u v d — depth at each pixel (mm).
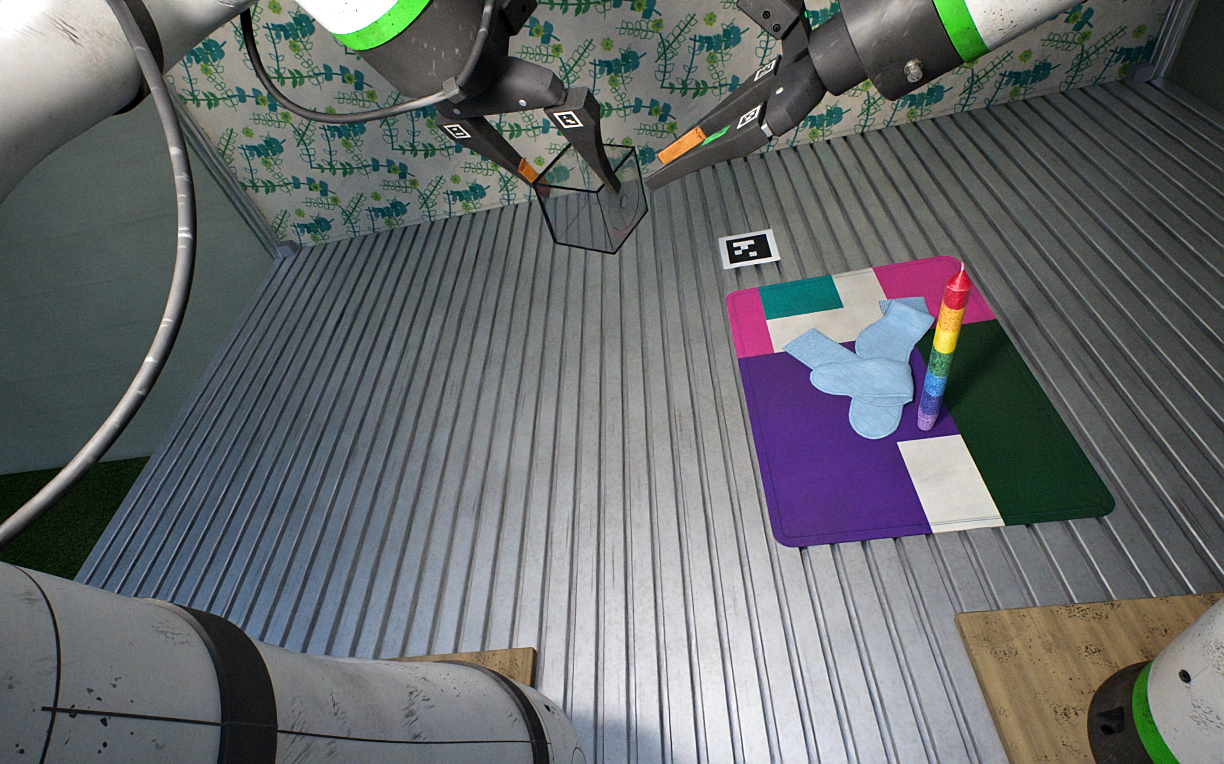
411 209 1420
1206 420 705
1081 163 1058
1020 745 530
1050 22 1132
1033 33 1145
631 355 988
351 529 877
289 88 1228
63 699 134
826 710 596
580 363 1009
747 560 728
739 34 1150
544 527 807
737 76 1204
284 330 1267
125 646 156
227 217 1635
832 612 655
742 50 1170
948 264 963
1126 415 730
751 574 703
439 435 964
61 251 1736
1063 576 629
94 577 925
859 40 422
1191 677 404
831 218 1110
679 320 1018
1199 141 1028
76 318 1920
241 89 1230
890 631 641
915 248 1008
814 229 1100
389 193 1392
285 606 814
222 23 403
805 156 1268
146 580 898
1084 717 533
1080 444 719
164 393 2166
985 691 567
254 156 1331
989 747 548
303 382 1134
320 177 1365
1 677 125
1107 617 580
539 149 1314
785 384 874
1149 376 758
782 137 1291
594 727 633
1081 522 660
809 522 727
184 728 160
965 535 687
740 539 747
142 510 1000
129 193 1594
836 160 1255
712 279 1070
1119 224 941
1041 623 589
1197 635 407
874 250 1027
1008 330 853
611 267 1160
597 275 1153
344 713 231
